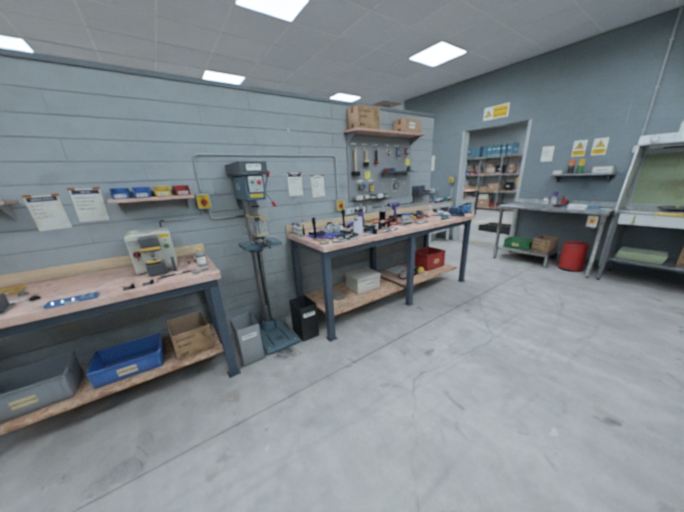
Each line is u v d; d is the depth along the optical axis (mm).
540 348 2128
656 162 3071
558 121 3795
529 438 1420
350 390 1791
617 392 1684
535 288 3204
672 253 3212
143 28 2760
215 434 1519
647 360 1948
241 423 1582
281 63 3728
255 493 1224
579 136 3650
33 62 1447
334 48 3360
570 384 1762
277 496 1208
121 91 1673
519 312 2680
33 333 1715
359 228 2379
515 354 2072
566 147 3789
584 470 1259
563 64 3614
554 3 2639
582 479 1223
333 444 1433
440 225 2815
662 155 3023
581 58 3460
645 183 3177
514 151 8944
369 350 2195
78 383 1668
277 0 2407
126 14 2525
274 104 2224
